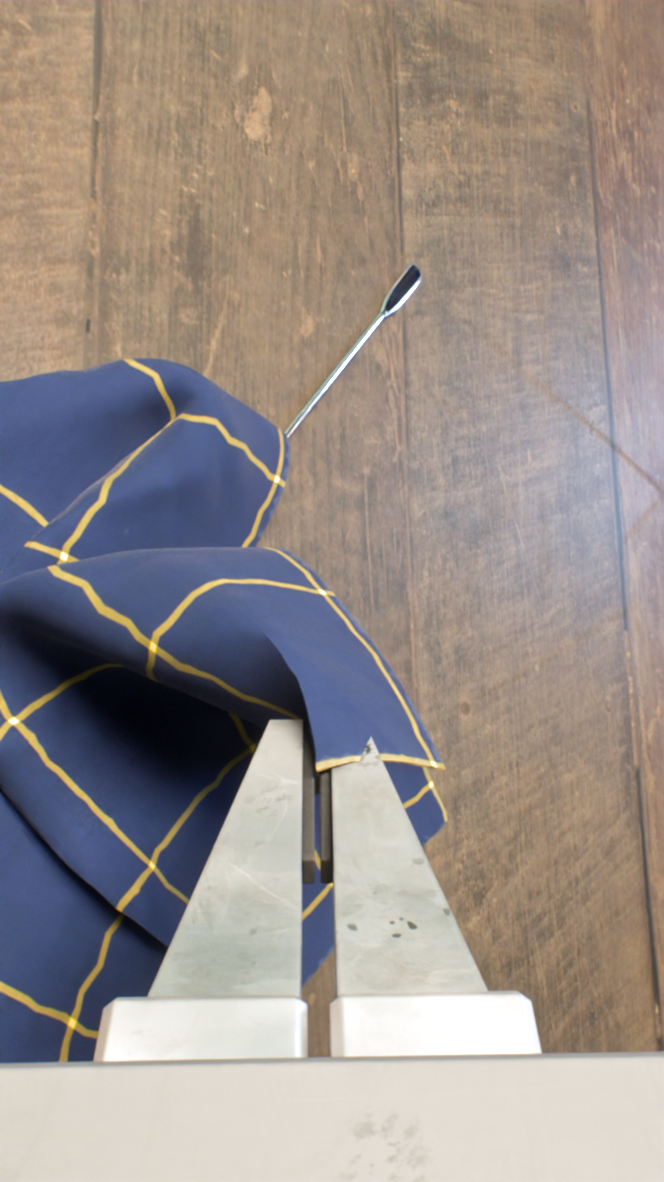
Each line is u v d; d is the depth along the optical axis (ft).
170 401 0.841
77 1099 0.329
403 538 1.065
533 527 1.211
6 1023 0.723
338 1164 0.313
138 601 0.638
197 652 0.612
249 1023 0.403
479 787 1.081
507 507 1.185
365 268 1.092
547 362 1.282
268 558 0.709
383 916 0.459
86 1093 0.331
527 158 1.324
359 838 0.502
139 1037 0.397
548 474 1.247
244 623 0.599
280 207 1.025
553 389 1.281
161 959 0.786
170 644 0.621
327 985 0.913
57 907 0.760
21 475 0.788
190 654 0.615
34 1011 0.737
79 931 0.768
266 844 0.498
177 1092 0.332
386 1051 0.393
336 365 1.032
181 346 0.919
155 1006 0.408
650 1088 0.335
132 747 0.802
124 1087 0.333
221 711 0.857
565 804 1.169
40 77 0.868
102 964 0.776
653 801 1.281
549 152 1.360
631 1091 0.334
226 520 0.877
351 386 1.051
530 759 1.141
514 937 1.079
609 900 1.193
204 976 0.429
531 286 1.285
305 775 0.549
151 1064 0.341
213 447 0.837
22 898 0.744
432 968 0.434
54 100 0.873
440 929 0.453
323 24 1.110
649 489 1.390
